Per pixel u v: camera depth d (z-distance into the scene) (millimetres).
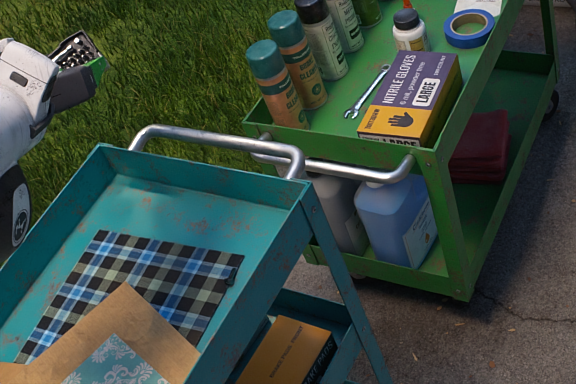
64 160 2675
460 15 1650
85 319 1106
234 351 973
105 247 1200
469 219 1801
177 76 2816
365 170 1368
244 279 1071
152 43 2968
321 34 1584
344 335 1326
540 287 1773
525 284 1792
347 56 1713
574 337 1656
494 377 1657
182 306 1069
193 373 907
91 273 1170
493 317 1761
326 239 1119
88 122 2828
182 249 1144
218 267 1098
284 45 1508
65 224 1236
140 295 1107
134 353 1035
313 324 1362
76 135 2713
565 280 1763
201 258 1120
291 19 1486
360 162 1467
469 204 1831
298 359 1240
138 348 1040
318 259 1837
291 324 1291
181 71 2794
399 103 1444
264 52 1437
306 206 1055
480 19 1641
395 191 1630
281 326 1295
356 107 1578
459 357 1720
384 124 1417
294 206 1035
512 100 2021
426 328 1800
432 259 1757
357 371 1781
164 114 2662
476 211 1810
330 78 1667
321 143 1481
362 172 1368
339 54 1635
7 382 1069
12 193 776
